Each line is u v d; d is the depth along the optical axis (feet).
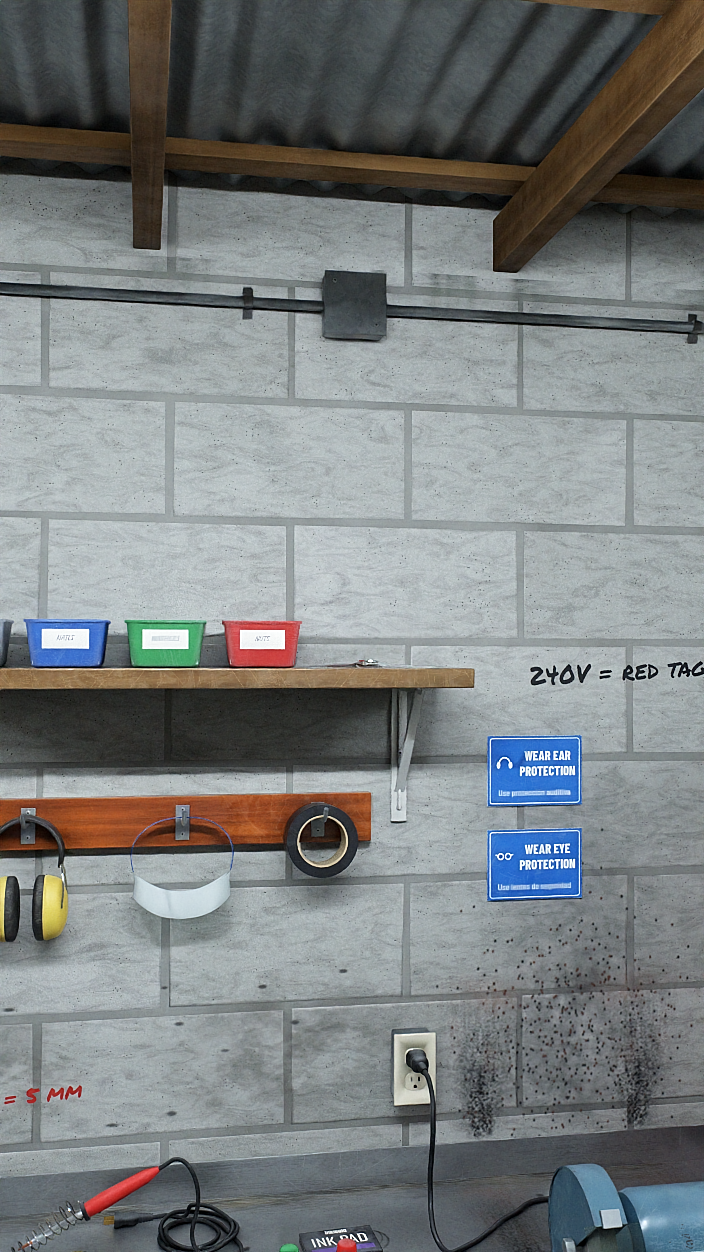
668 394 6.738
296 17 4.725
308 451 6.350
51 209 6.138
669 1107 6.637
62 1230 5.803
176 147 5.702
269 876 6.260
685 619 6.728
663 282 6.748
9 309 6.088
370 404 6.426
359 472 6.400
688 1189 4.890
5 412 6.070
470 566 6.502
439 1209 6.032
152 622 5.531
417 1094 6.223
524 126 5.710
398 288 6.470
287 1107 6.252
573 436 6.632
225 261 6.295
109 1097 6.082
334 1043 6.299
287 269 6.355
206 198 6.286
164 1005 6.148
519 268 6.502
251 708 6.260
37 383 6.105
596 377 6.661
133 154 5.010
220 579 6.251
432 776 6.432
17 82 5.203
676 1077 6.646
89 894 6.090
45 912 5.772
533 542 6.574
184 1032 6.160
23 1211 5.963
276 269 6.344
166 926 6.160
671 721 6.698
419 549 6.452
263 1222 5.889
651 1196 4.834
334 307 6.253
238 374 6.291
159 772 6.166
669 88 4.398
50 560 6.094
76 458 6.130
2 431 6.065
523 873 6.502
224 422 6.273
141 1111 6.110
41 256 6.121
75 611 6.110
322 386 6.375
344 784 6.343
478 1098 6.427
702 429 6.773
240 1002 6.213
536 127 5.688
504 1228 5.834
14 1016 6.010
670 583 6.717
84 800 6.024
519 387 6.583
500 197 6.478
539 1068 6.501
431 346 6.492
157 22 3.947
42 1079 6.024
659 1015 6.636
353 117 5.495
